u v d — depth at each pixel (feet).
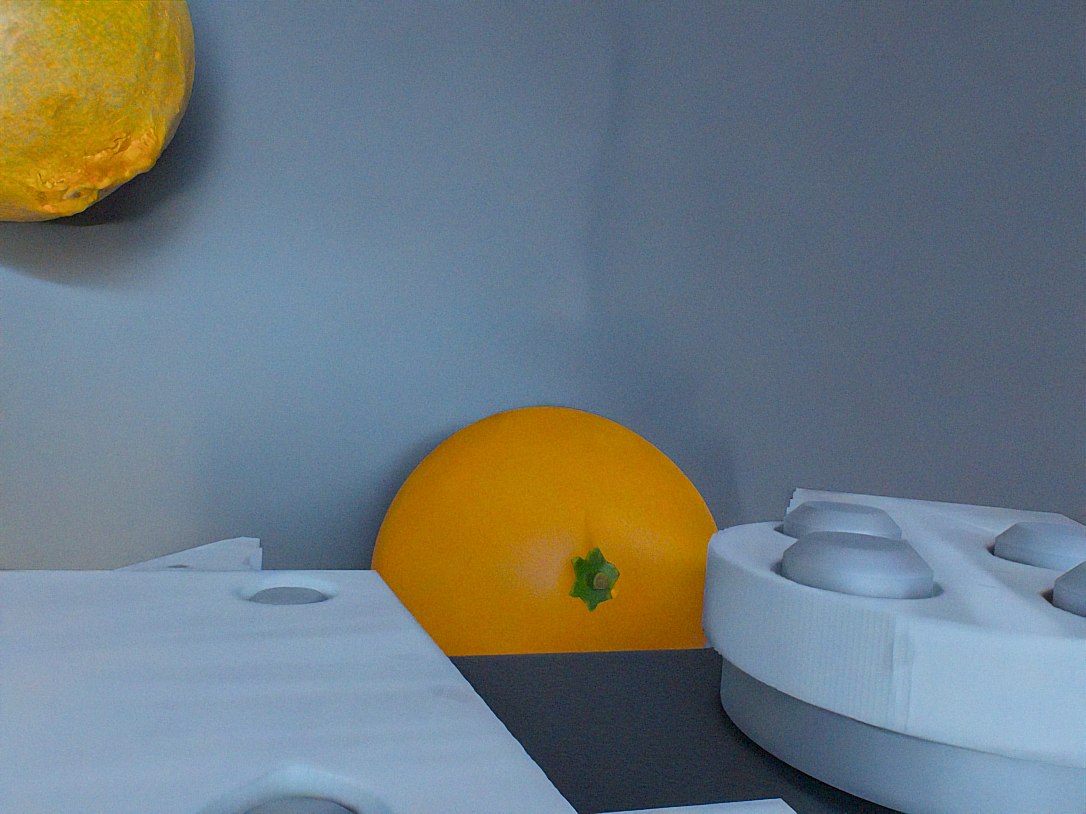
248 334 0.472
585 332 0.530
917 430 0.600
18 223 0.441
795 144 0.578
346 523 0.485
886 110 0.600
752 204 0.567
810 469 0.574
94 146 0.355
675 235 0.550
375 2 0.498
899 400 0.596
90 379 0.449
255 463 0.472
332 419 0.484
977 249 0.620
